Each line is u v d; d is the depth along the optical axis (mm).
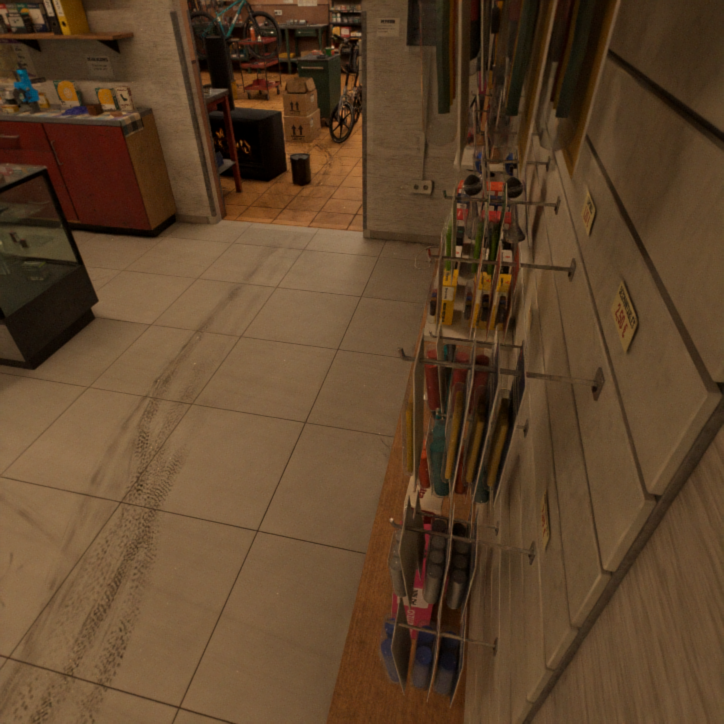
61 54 3644
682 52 375
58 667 1525
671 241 347
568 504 518
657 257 369
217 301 3230
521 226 1376
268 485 2060
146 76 3600
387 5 3006
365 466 2133
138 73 3600
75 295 2858
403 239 3912
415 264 3597
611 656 398
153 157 3830
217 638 1586
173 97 3649
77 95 3720
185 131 3787
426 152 3477
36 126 3590
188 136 3806
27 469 2142
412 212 3768
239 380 2597
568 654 490
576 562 464
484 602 1077
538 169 1167
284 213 4408
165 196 4045
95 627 1618
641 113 453
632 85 494
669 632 313
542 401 734
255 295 3286
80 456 2197
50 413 2417
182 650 1559
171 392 2528
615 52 581
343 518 1930
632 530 357
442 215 3729
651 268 389
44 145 3671
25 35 3382
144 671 1513
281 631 1601
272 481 2076
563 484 549
